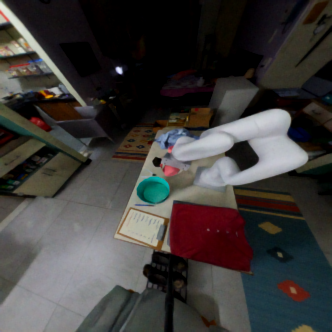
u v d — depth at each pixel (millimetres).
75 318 797
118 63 2861
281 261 871
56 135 2697
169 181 728
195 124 1545
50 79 2244
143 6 3351
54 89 2181
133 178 1575
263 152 288
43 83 2357
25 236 1210
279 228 1011
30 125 1102
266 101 2000
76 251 1066
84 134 1877
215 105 1782
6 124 1050
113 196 1418
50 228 1237
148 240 520
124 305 379
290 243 936
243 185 1327
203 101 2827
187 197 642
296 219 1043
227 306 760
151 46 4069
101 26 1946
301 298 747
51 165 1401
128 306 367
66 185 1623
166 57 4286
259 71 1985
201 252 419
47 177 1377
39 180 1301
